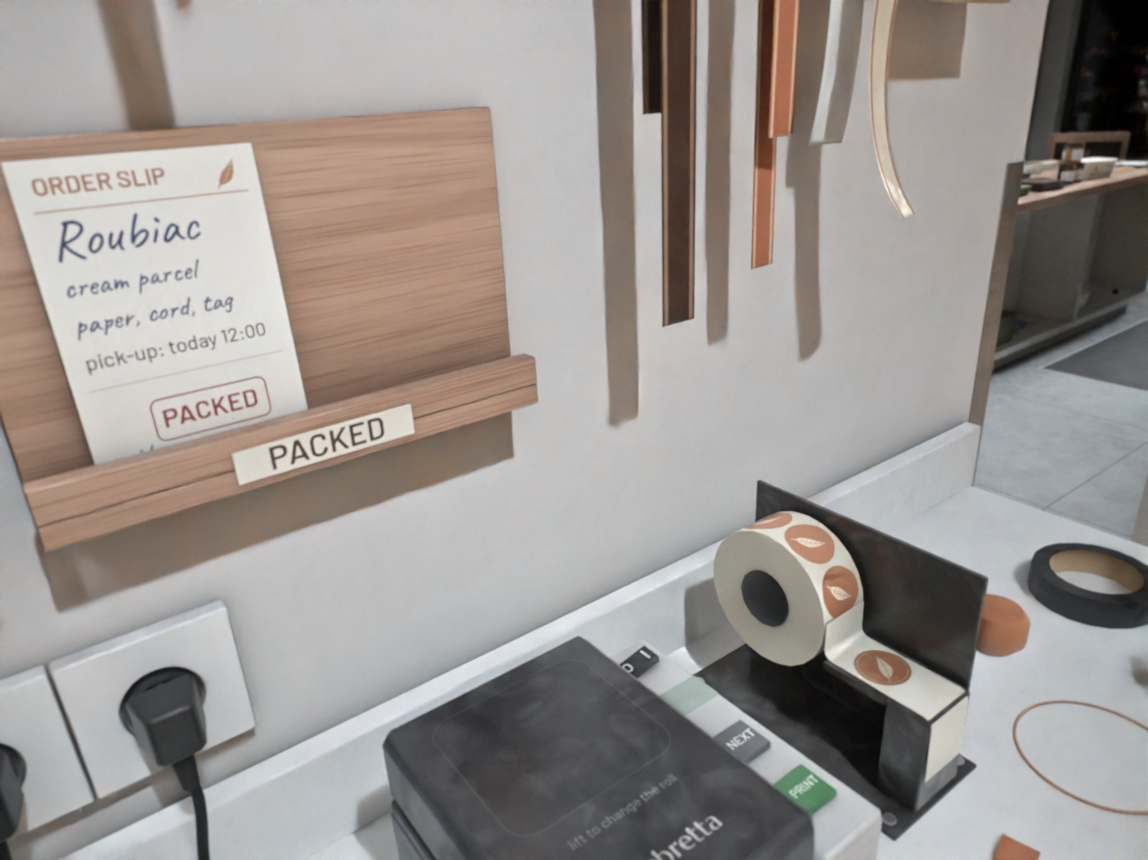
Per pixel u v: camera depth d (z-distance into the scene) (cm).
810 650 52.8
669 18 41.7
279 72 37.5
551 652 45.2
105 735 40.2
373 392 42.0
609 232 51.5
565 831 34.3
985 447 310.3
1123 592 69.2
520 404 46.5
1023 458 300.0
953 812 49.7
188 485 36.7
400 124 40.4
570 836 34.0
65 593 38.4
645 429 58.5
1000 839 47.1
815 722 56.6
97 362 34.8
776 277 62.2
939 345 79.5
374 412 41.2
